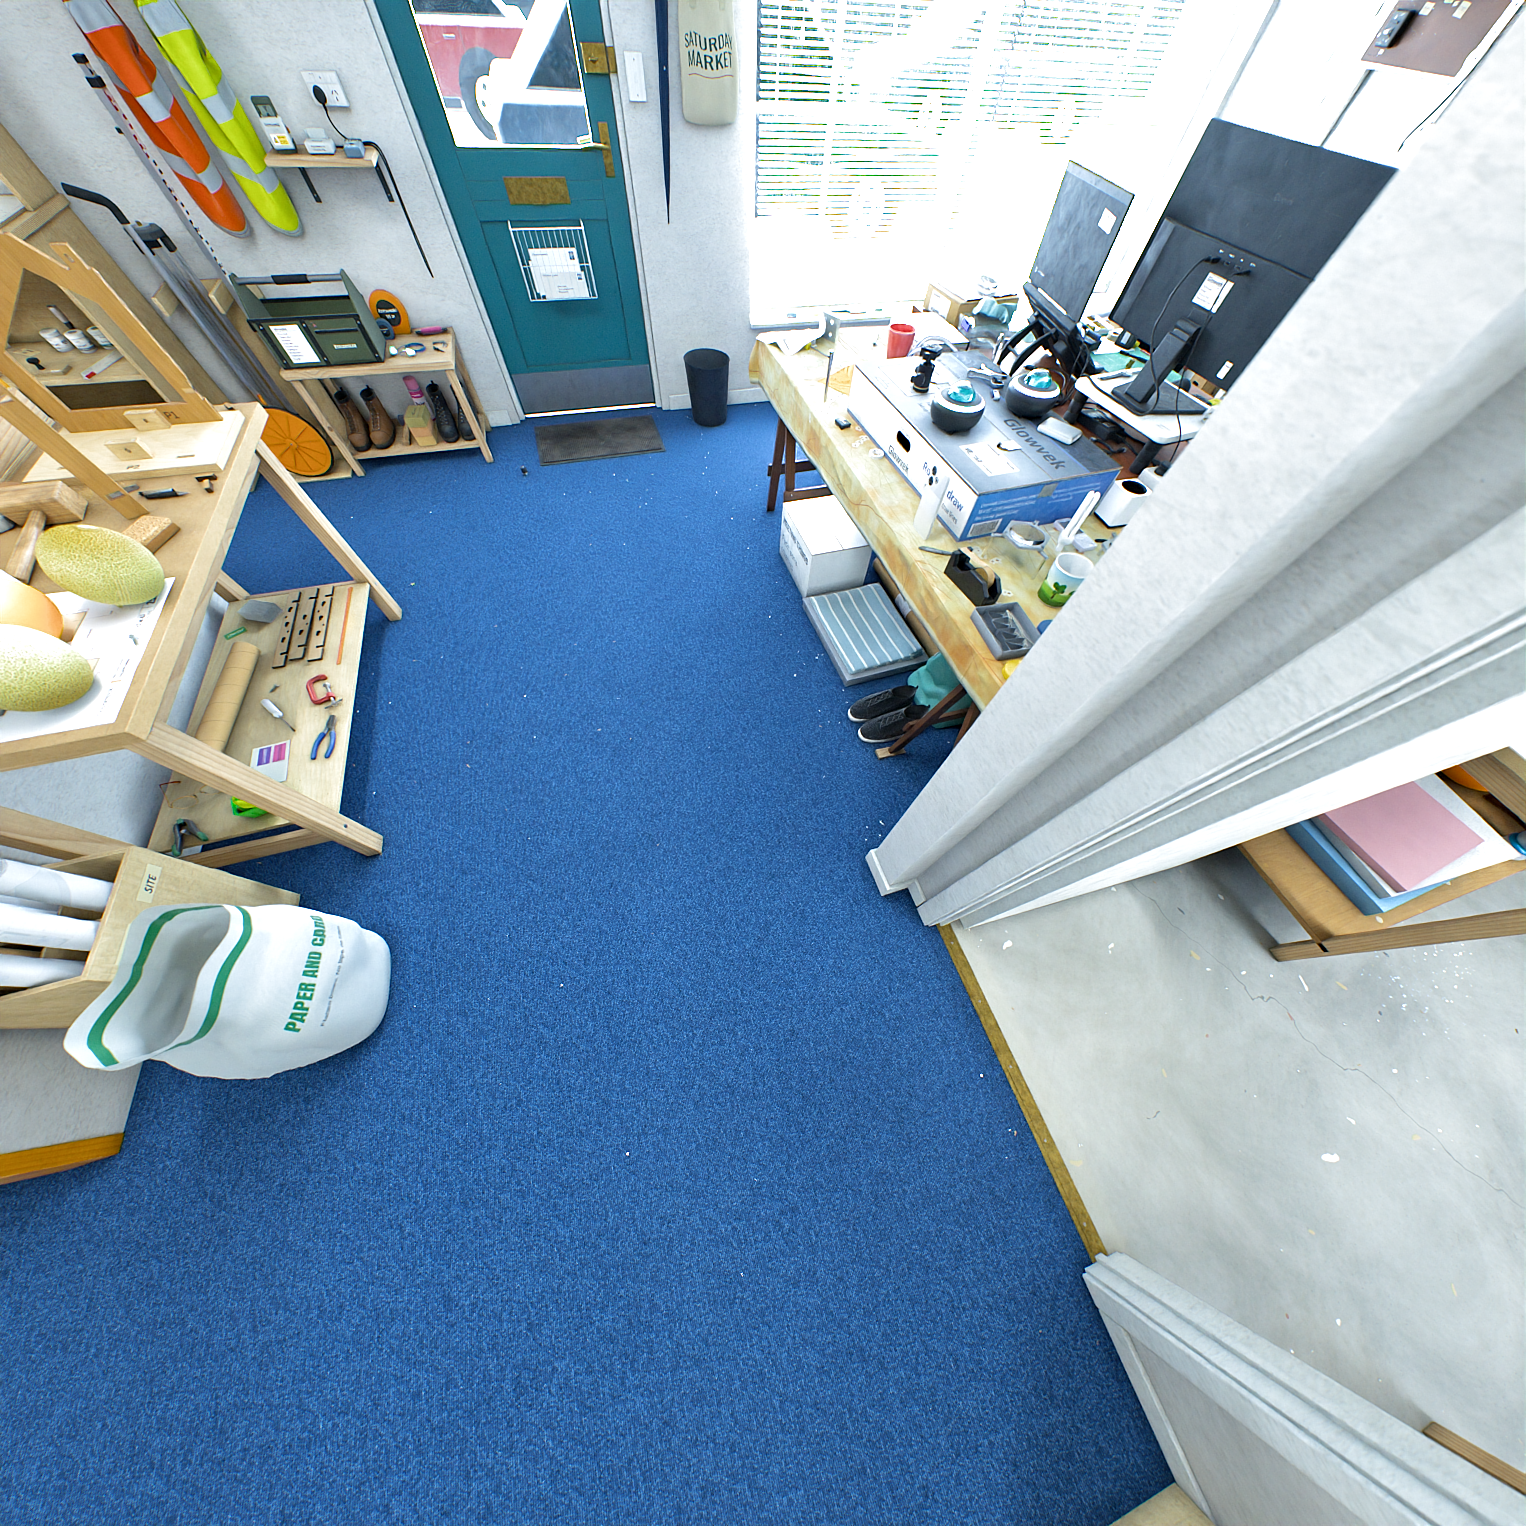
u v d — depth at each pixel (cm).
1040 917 153.3
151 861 108.1
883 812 168.9
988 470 120.0
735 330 276.6
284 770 143.3
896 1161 120.7
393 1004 132.1
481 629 201.8
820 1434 98.0
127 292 197.0
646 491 256.4
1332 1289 113.0
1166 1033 138.4
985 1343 105.7
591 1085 125.2
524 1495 92.4
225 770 107.0
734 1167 118.5
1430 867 139.8
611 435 280.4
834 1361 103.2
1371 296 32.9
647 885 151.9
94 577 89.8
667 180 217.7
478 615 205.6
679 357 279.5
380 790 163.3
